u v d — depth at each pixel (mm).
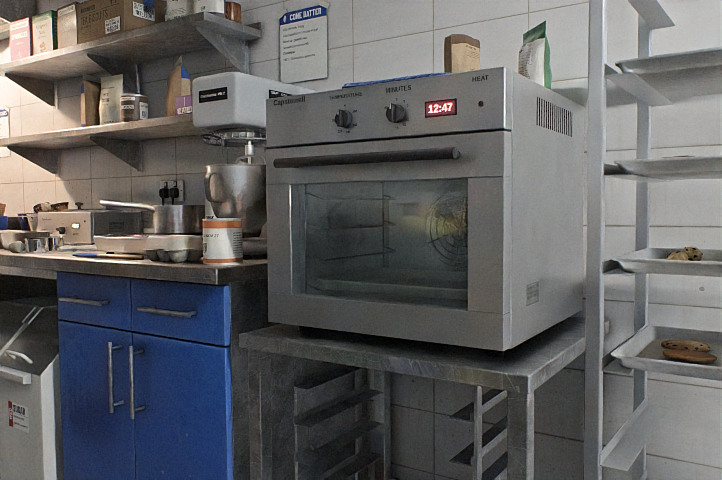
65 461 1966
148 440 1731
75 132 2494
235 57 2294
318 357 1379
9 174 3339
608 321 1650
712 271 977
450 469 1959
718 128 1514
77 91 2964
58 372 2020
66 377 1941
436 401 1976
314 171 1409
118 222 2510
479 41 1720
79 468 1925
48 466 1999
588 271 1058
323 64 2152
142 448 1747
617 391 1671
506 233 1178
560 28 1710
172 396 1666
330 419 1923
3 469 2141
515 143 1208
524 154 1253
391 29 2004
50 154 3034
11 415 2090
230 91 1740
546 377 1199
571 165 1546
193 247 1691
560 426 1761
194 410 1620
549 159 1393
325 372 1587
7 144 2807
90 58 2505
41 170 3166
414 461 2030
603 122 1039
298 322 1455
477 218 1196
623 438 1186
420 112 1256
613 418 1680
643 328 1284
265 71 2307
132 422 1767
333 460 1941
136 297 1731
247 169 1783
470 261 1208
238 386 1586
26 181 3249
